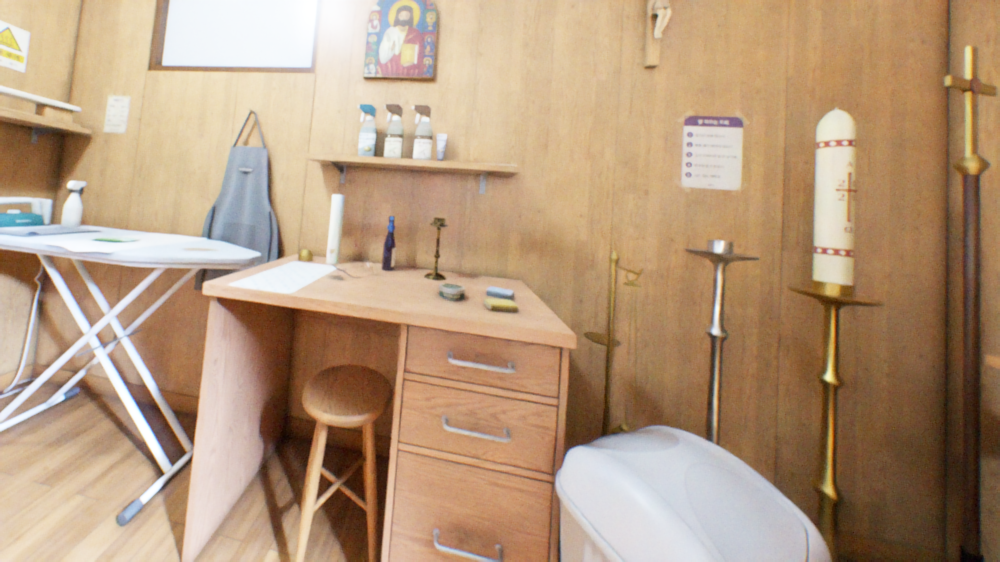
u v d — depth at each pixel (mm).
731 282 1188
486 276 1311
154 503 1068
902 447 1080
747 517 535
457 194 1369
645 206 1249
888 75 1147
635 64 1285
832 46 1180
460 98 1391
